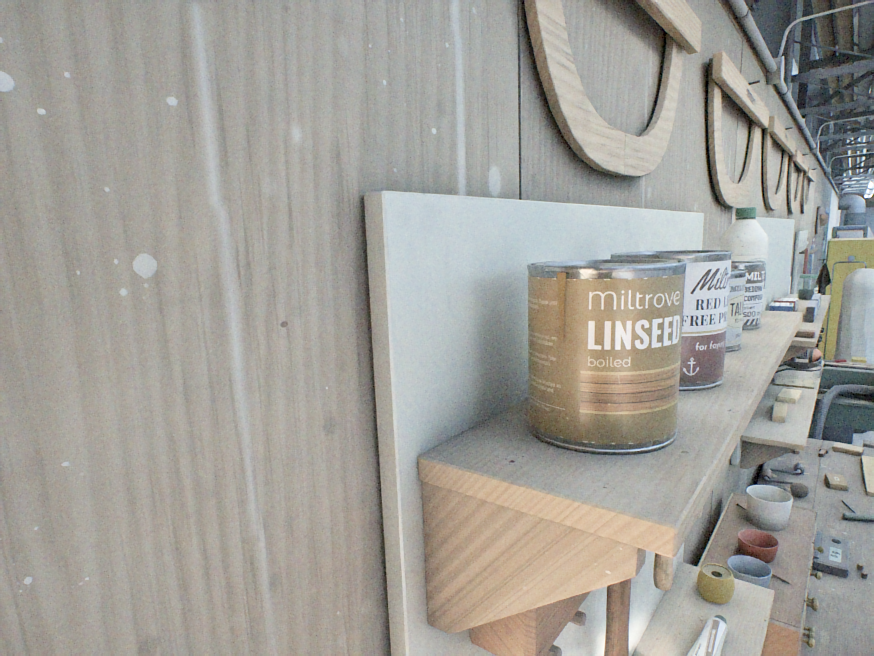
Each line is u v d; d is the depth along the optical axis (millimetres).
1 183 197
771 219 1843
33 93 202
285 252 300
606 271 340
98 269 225
